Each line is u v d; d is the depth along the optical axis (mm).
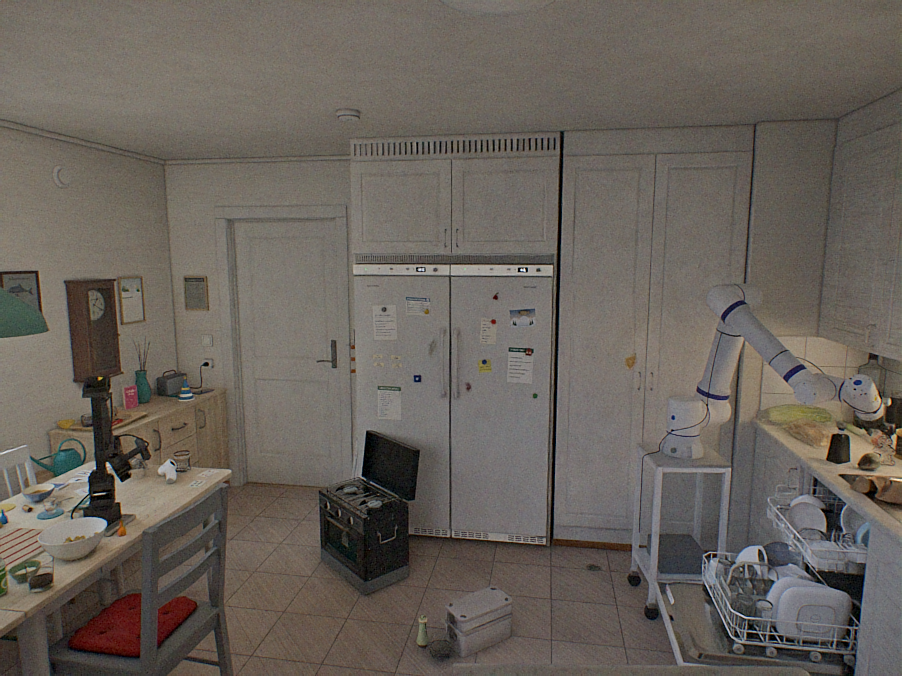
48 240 3368
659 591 2807
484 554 3581
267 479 4665
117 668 1943
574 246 3381
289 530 3891
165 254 4398
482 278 3435
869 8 1671
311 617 2956
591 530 3647
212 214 4349
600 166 3294
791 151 3073
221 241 4354
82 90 2504
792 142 3067
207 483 2768
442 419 3594
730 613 2440
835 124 3023
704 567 2942
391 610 3015
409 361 3577
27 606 1799
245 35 1877
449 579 3303
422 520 3709
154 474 2881
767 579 2532
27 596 1851
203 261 4413
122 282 3949
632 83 2401
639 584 3253
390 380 3614
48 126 3204
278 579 3304
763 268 3174
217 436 4386
